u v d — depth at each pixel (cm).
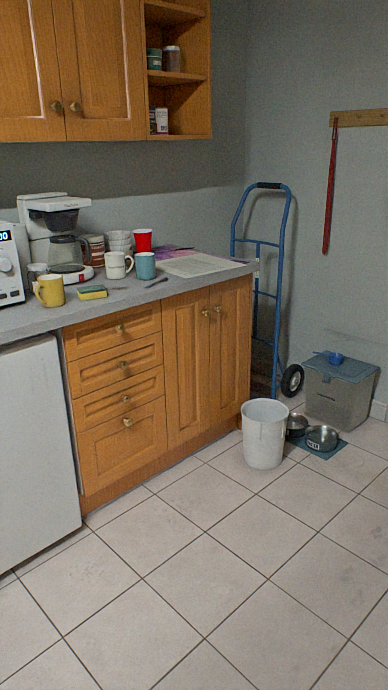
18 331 144.6
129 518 196.7
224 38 247.3
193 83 213.2
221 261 217.7
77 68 166.4
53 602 161.2
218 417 231.9
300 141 251.7
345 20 218.8
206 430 238.7
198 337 206.9
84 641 148.4
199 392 217.1
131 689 135.1
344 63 224.4
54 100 163.7
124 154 224.7
